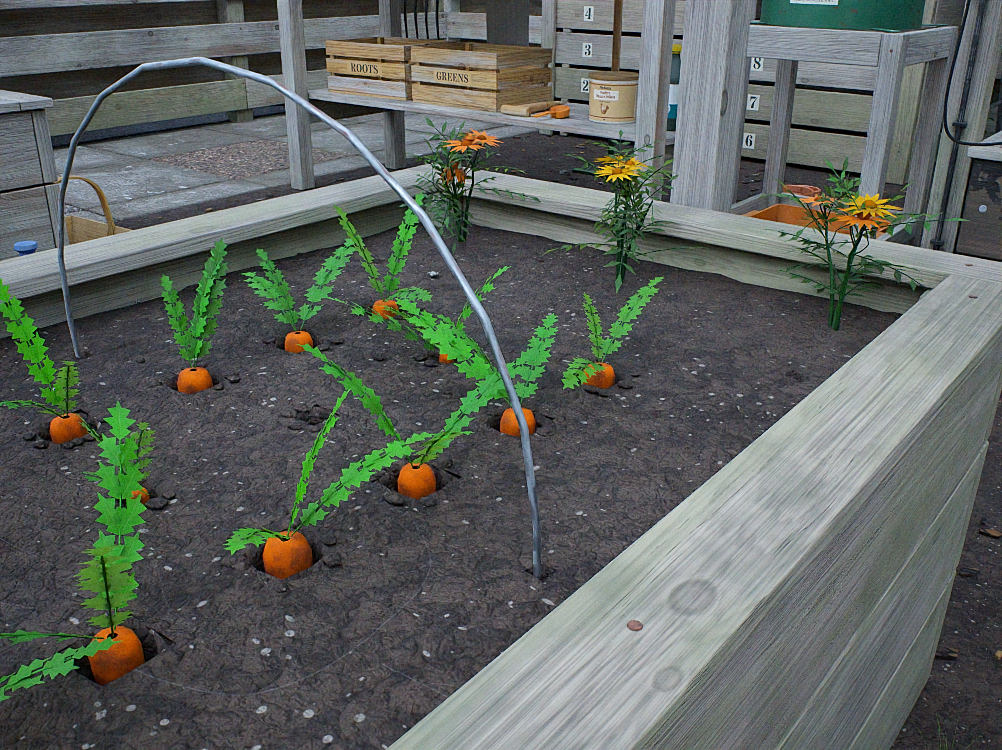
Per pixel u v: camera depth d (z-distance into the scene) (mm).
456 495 610
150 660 457
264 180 3461
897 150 3431
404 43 3297
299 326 889
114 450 489
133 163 3746
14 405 600
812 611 539
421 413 717
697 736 430
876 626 711
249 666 458
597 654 379
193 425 697
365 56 3082
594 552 547
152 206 3092
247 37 4645
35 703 432
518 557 545
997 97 4076
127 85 4343
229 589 513
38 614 493
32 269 845
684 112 1068
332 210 1088
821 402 598
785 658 519
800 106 3630
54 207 1997
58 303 883
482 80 2805
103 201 2471
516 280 1014
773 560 439
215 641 473
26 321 669
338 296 964
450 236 1106
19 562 536
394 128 3579
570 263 1072
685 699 365
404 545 556
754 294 980
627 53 4027
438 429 698
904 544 713
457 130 4493
